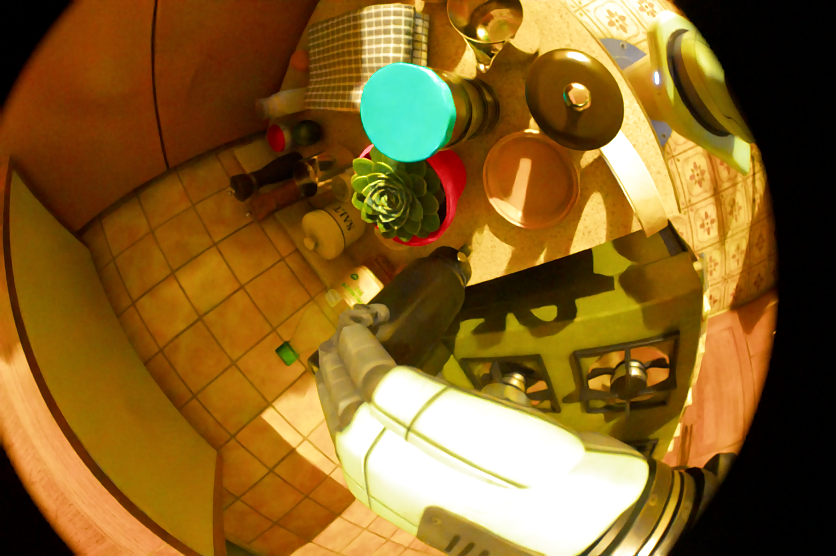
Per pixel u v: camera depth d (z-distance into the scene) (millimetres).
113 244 325
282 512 359
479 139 257
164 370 341
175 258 402
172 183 420
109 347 223
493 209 299
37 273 91
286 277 521
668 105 99
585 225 220
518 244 301
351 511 432
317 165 336
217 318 426
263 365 449
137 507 74
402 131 159
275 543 314
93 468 60
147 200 382
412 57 213
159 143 311
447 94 127
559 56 64
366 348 83
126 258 340
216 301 432
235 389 407
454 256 313
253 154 519
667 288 185
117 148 229
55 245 148
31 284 76
